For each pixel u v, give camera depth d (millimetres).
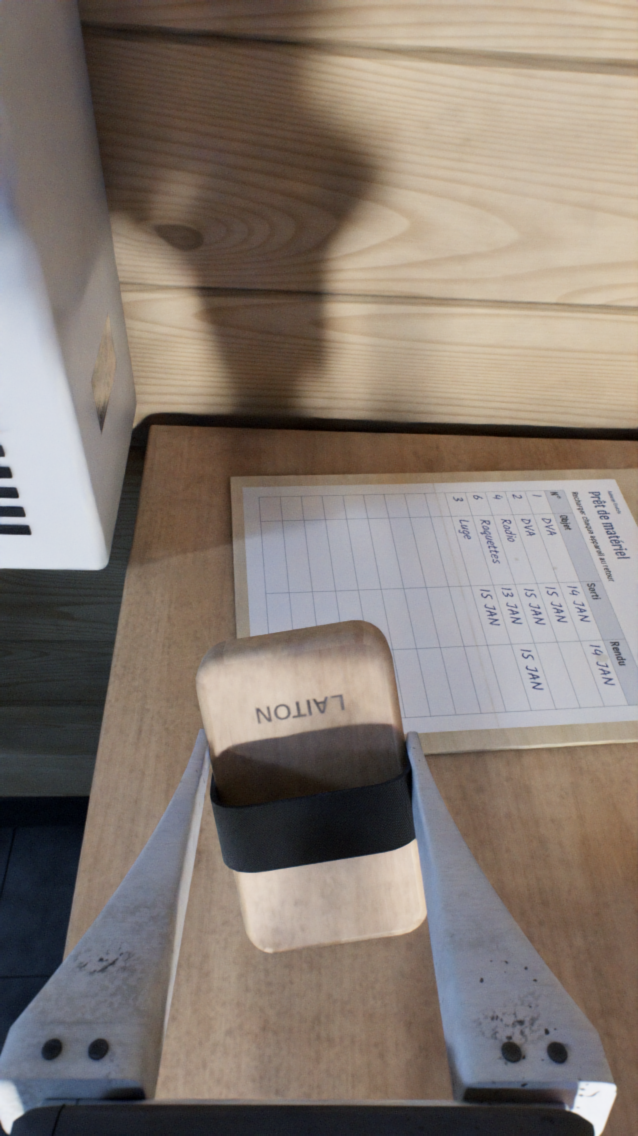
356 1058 342
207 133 447
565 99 439
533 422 625
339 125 445
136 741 428
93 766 1113
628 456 608
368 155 459
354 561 515
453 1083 184
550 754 441
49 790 1174
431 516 546
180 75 423
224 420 614
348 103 436
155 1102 171
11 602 796
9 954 1163
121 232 491
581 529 549
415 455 592
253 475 565
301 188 473
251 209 482
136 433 622
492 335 559
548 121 447
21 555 481
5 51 288
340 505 547
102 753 422
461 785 426
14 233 320
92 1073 169
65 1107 161
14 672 904
